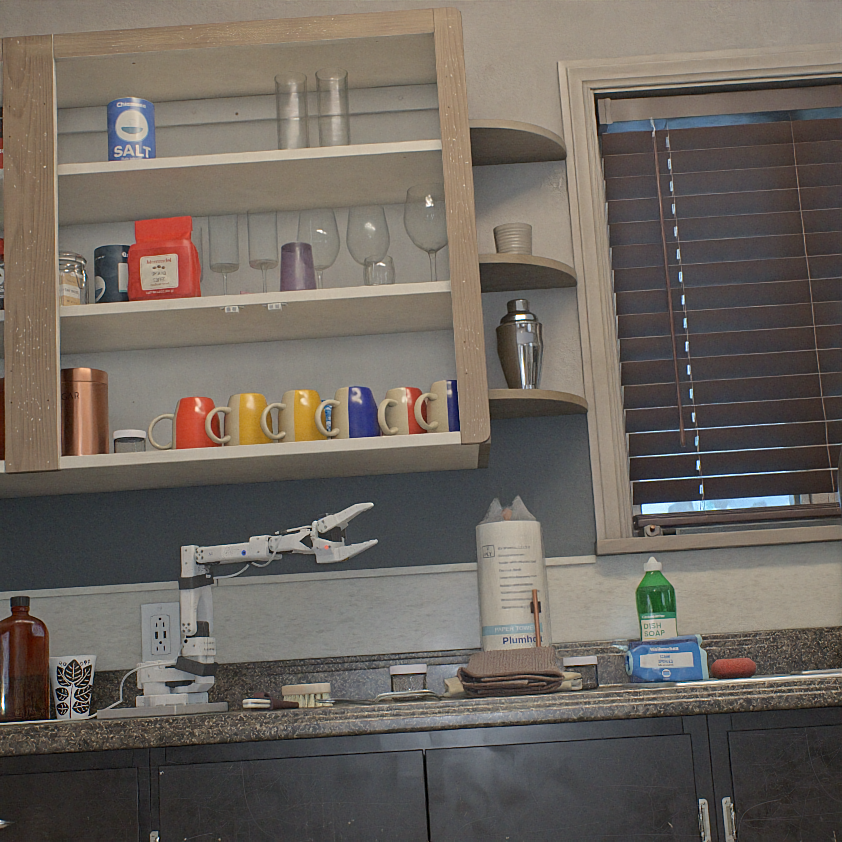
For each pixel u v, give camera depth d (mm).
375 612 2564
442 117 2435
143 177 2490
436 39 2461
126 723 1927
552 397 2477
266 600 2573
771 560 2562
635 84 2733
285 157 2449
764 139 2771
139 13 2798
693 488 2643
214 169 2473
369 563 2587
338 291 2403
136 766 1937
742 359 2678
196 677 2237
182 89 2695
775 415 2670
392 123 2734
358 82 2711
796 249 2728
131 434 2435
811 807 1899
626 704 1906
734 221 2729
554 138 2617
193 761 1942
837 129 2765
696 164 2763
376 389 2639
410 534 2594
